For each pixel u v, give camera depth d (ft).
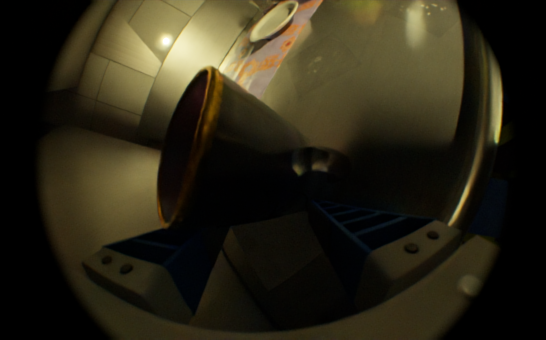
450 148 0.243
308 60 0.657
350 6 0.532
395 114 0.373
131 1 0.540
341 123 0.496
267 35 0.807
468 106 0.197
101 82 0.782
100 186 0.519
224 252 0.777
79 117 0.708
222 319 0.383
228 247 0.751
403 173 0.335
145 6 0.684
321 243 0.228
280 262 0.527
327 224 0.201
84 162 0.510
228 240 0.762
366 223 0.178
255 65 0.974
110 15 0.468
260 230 0.629
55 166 0.277
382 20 0.408
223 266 0.665
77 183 0.382
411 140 0.331
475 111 0.179
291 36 0.794
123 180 0.708
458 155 0.223
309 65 0.646
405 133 0.346
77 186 0.372
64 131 0.456
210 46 1.381
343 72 0.520
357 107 0.464
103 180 0.567
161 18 0.888
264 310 0.512
